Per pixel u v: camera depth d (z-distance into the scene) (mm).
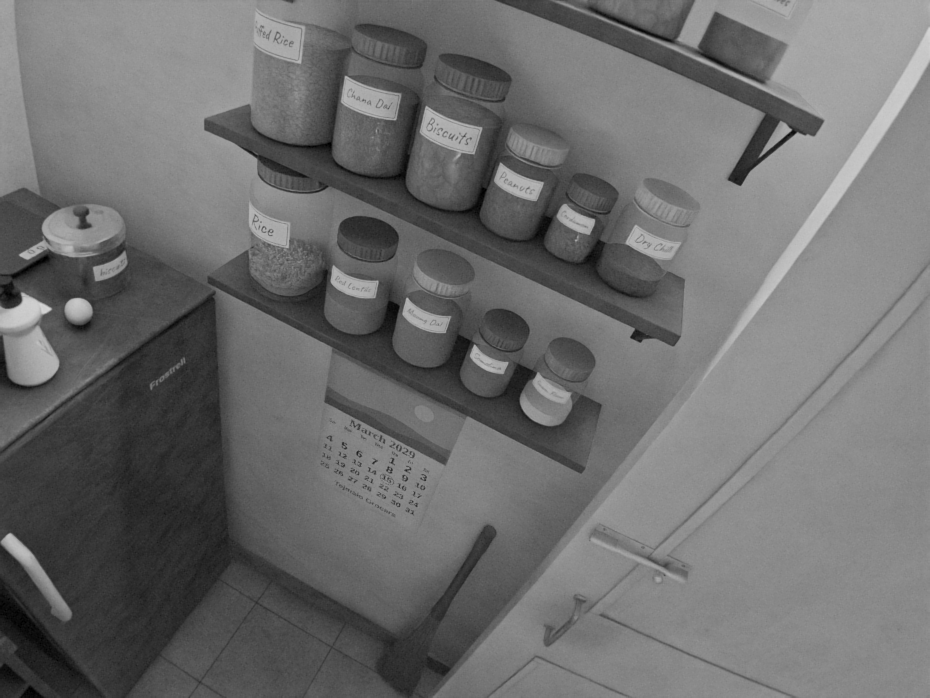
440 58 575
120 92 891
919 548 564
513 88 658
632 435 889
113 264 863
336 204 855
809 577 649
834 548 608
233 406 1300
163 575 1270
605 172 673
